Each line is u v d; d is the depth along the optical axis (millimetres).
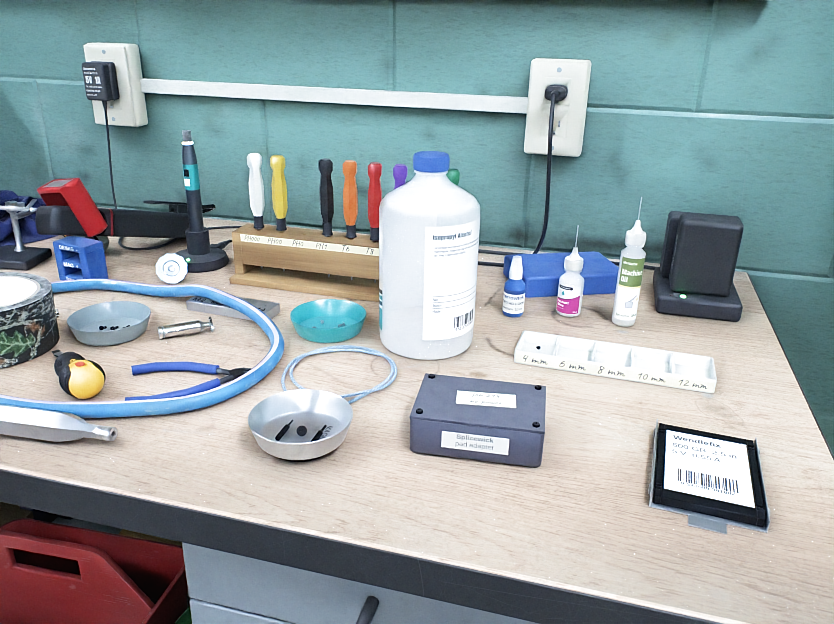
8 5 1101
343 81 1002
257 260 864
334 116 1024
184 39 1043
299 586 518
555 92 849
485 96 941
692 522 474
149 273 898
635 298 754
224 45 1029
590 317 793
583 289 852
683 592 418
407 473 520
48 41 1105
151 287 818
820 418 997
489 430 520
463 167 1000
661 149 921
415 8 938
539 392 565
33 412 546
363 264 826
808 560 445
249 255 864
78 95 1127
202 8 1018
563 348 713
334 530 462
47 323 685
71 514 513
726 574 432
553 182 975
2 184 1234
